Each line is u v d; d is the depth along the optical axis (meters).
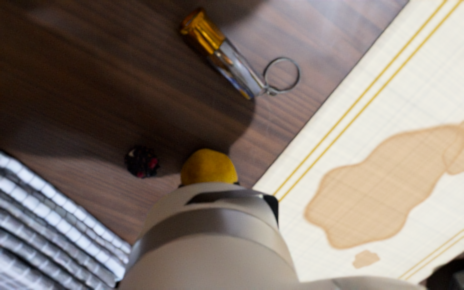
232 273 0.113
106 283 0.291
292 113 0.261
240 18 0.220
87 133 0.260
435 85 0.254
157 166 0.261
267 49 0.233
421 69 0.245
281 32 0.227
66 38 0.221
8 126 0.253
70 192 0.291
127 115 0.254
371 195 0.312
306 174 0.293
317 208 0.316
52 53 0.225
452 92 0.258
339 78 0.247
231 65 0.217
